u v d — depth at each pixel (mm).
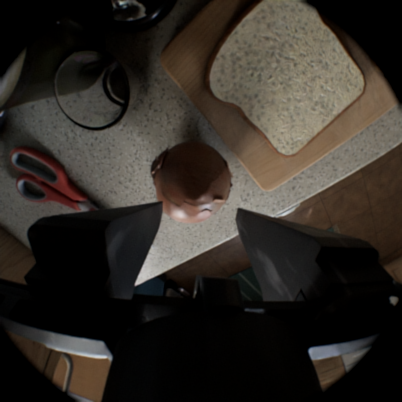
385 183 1189
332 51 130
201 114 188
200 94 165
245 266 1657
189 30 139
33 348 235
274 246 93
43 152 213
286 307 57
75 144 208
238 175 221
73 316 63
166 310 56
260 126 165
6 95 87
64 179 222
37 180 223
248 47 134
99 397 1034
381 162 1113
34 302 60
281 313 57
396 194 1229
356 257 66
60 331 54
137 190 237
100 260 66
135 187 235
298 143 171
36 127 198
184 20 147
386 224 1375
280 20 122
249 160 195
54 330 54
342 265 64
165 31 152
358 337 58
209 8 130
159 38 155
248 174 220
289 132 166
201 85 161
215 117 175
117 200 246
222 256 1601
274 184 208
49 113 190
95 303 64
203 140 202
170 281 1758
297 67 139
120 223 73
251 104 156
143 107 187
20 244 300
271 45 132
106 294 65
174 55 149
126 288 88
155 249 290
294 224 91
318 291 62
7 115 189
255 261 110
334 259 66
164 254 295
